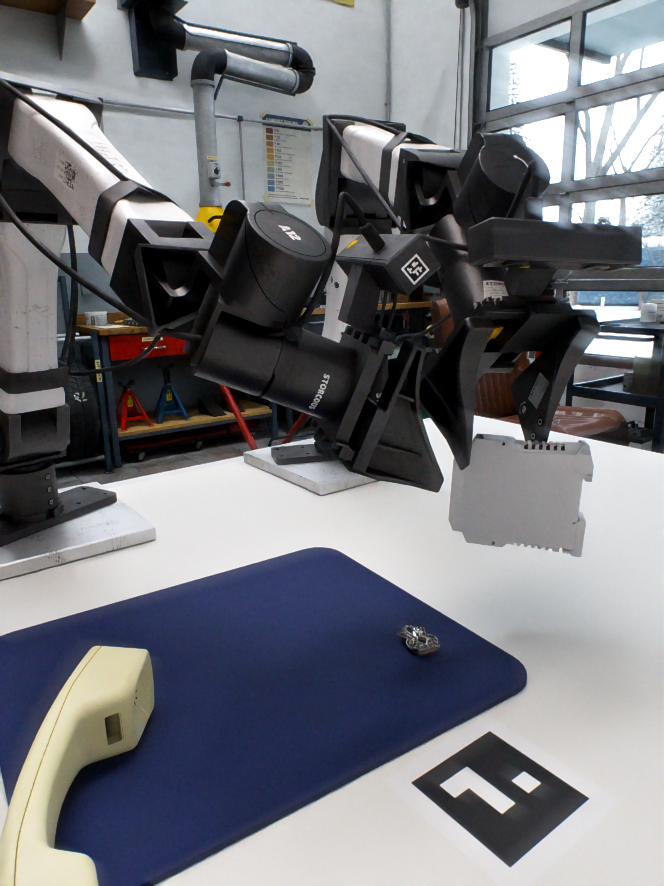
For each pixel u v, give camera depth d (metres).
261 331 0.430
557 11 3.856
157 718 0.431
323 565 0.651
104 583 0.633
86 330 3.934
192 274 0.428
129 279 0.453
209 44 4.044
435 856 0.329
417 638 0.505
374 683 0.462
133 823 0.348
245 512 0.814
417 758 0.395
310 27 4.697
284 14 4.565
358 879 0.318
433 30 4.711
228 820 0.349
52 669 0.488
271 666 0.485
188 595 0.596
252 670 0.481
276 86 4.295
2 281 0.622
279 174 4.775
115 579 0.641
